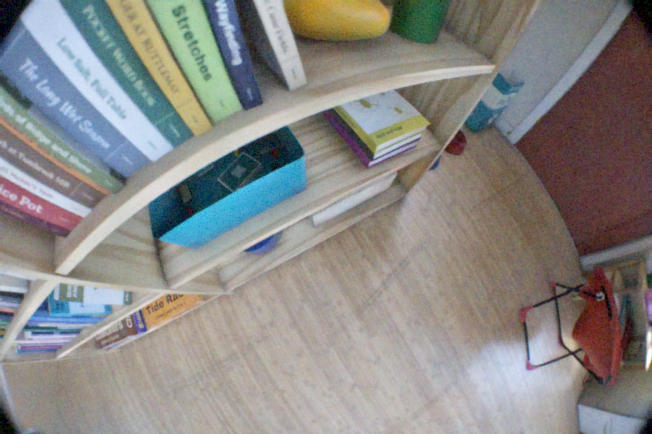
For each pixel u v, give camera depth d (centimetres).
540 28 39.9
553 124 65.1
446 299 70.5
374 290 72.1
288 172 33.3
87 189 12.0
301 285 72.5
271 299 70.7
